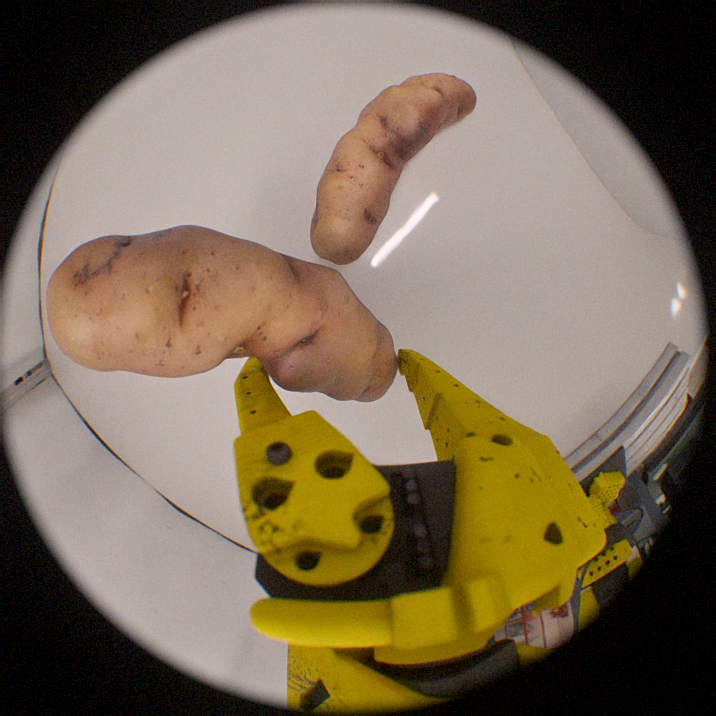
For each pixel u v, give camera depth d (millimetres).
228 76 82
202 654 149
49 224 131
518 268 129
